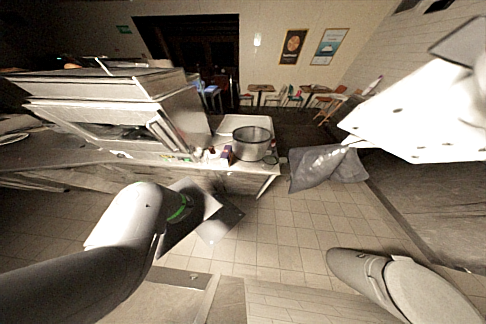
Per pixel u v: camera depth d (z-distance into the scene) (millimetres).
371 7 1956
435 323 451
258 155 601
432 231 907
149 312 490
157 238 261
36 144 791
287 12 2087
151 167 733
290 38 2363
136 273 196
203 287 703
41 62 3268
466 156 102
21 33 2732
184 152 536
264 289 753
